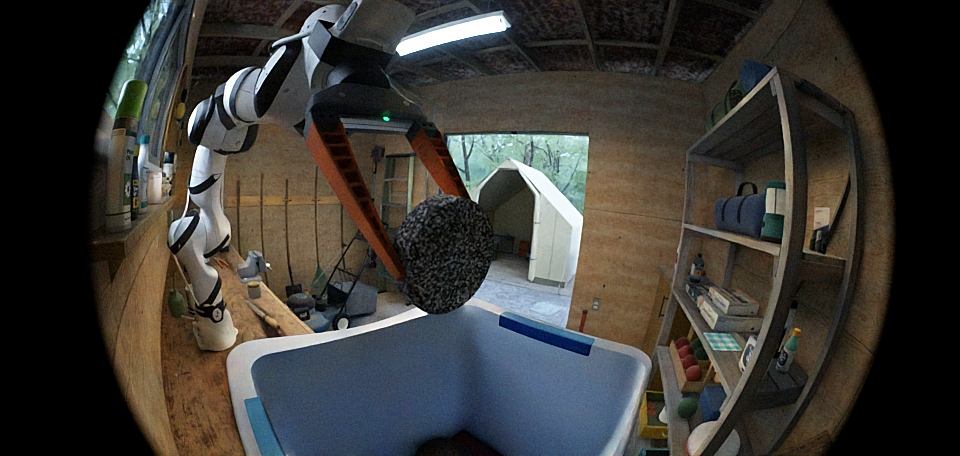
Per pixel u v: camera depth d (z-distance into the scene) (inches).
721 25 34.59
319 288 115.42
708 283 58.18
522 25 66.49
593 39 68.52
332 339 8.31
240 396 3.72
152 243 15.02
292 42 7.84
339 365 8.36
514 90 103.36
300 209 102.63
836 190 10.93
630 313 88.89
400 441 10.30
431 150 8.66
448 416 13.17
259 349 6.07
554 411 10.80
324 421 7.34
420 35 45.75
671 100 76.99
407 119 8.99
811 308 14.84
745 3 20.90
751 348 18.26
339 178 5.57
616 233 90.51
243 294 31.57
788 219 12.78
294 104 9.40
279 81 8.05
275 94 8.27
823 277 10.18
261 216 82.17
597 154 91.66
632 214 87.93
